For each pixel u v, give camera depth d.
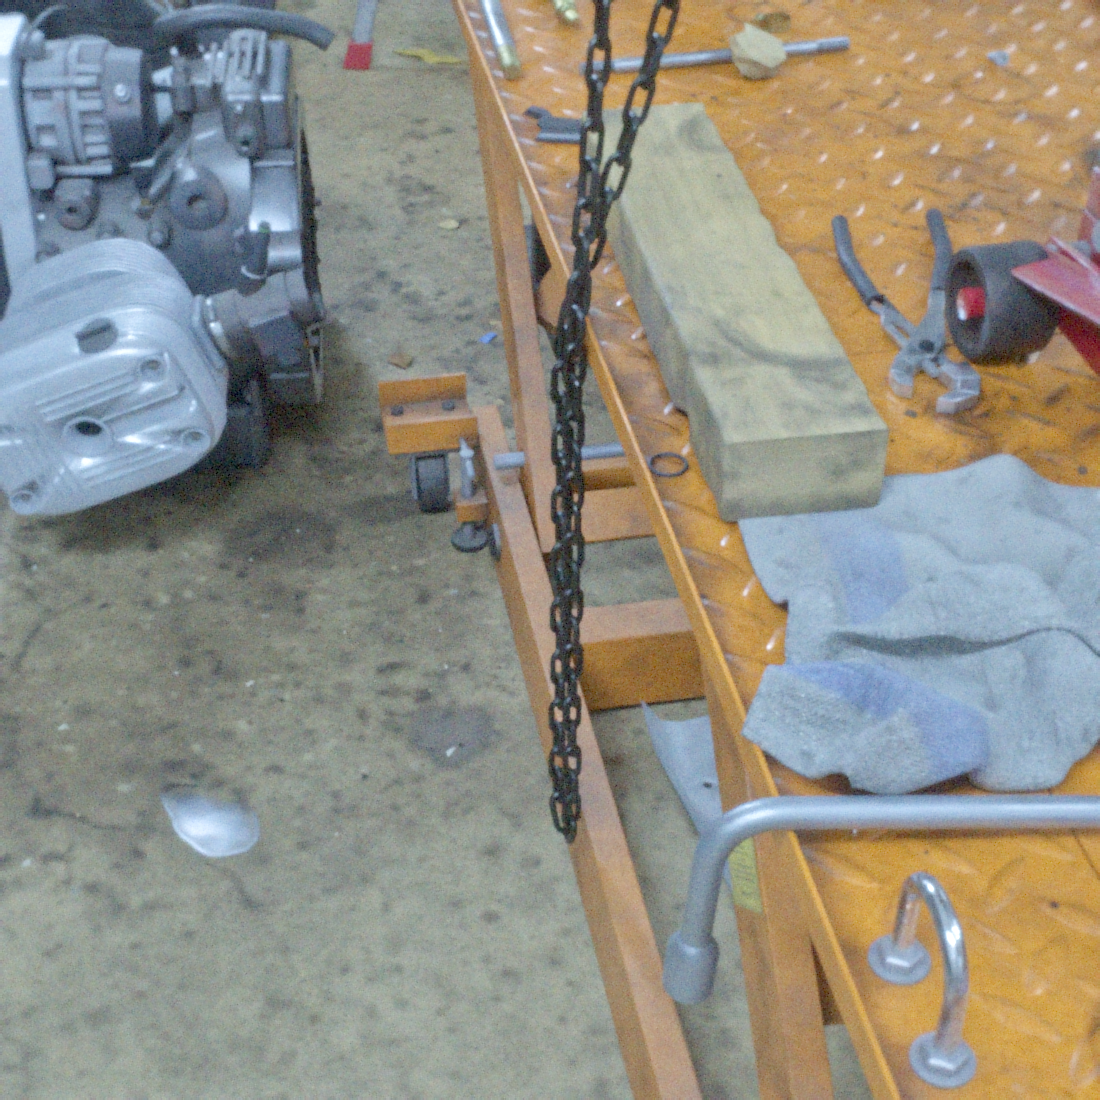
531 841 1.569
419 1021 1.416
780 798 0.797
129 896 1.520
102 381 1.654
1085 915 0.784
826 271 1.252
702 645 0.926
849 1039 1.401
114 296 1.708
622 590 1.850
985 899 0.793
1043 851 0.815
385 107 2.822
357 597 1.842
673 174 1.246
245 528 1.937
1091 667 0.843
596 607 1.677
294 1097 1.360
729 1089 1.365
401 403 1.945
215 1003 1.431
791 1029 1.009
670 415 1.106
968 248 1.128
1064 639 0.859
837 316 1.201
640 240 1.171
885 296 1.203
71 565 1.886
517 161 1.373
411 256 2.429
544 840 1.570
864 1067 0.722
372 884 1.530
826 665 0.848
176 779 1.632
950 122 1.450
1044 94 1.492
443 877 1.536
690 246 1.161
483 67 1.502
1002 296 1.106
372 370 2.195
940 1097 0.711
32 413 1.669
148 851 1.561
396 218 2.519
